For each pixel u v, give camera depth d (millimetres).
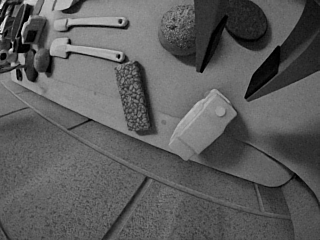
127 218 133
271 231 117
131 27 193
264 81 52
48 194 127
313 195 99
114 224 123
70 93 298
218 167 219
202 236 123
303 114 116
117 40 210
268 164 181
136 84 210
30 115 271
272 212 151
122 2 181
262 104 157
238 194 191
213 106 139
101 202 143
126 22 189
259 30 119
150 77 212
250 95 68
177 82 199
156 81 210
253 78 71
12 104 293
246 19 121
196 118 140
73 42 246
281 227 118
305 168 109
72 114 330
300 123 121
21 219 81
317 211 64
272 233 113
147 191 175
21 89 426
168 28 146
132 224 127
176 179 206
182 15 133
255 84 63
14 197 98
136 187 177
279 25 107
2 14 1375
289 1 70
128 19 190
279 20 104
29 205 102
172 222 137
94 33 221
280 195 188
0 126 193
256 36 124
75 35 238
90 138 256
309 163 104
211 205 167
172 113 218
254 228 128
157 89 214
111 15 197
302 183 146
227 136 197
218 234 125
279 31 111
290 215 135
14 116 245
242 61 154
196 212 154
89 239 99
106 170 193
